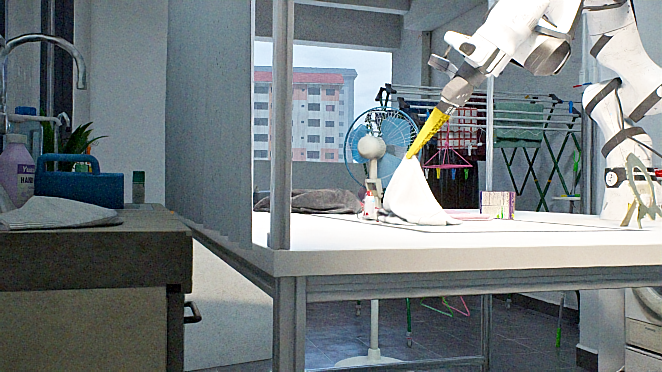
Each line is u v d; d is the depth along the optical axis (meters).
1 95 1.339
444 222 1.185
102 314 0.602
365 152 2.894
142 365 0.613
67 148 1.864
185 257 0.627
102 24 4.741
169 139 2.032
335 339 3.638
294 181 5.852
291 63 0.679
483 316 2.519
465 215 1.434
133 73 4.807
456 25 5.880
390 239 0.843
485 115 4.201
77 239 0.596
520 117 3.858
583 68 3.128
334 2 5.979
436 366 2.427
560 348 3.505
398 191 1.256
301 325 0.692
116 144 4.768
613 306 3.055
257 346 3.160
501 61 1.177
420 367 2.406
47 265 0.588
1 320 0.576
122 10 4.785
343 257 0.697
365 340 3.623
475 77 1.200
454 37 1.167
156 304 0.618
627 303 2.988
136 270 0.612
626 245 0.827
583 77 3.116
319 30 6.662
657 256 0.844
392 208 1.237
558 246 0.792
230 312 3.080
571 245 0.799
